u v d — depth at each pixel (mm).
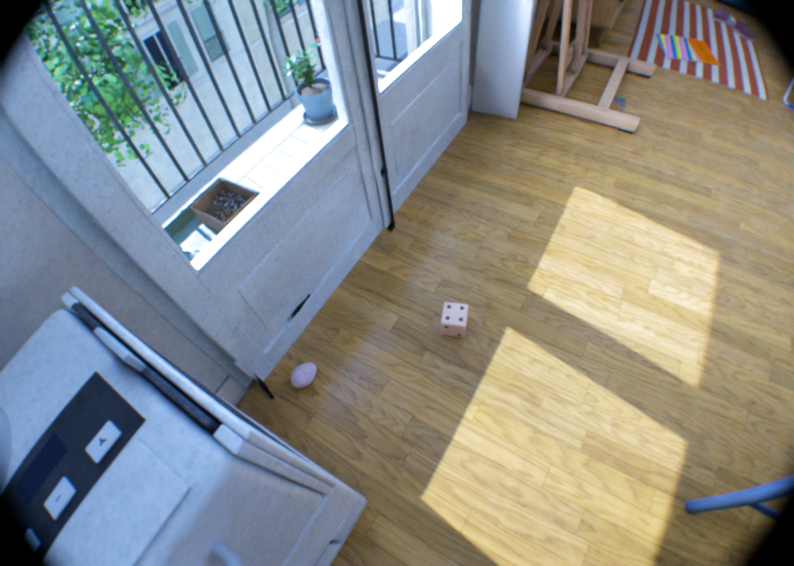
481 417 991
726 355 1001
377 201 1258
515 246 1289
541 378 1032
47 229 514
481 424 981
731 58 1894
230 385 1017
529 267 1236
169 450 325
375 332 1160
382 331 1159
